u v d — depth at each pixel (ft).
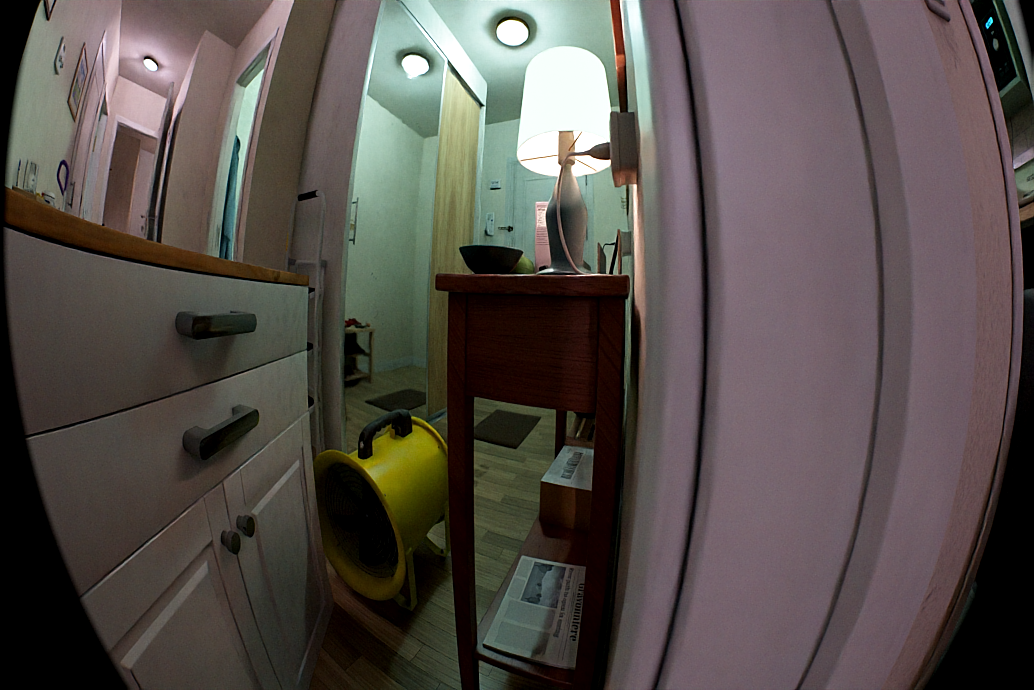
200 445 0.685
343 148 5.107
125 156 6.759
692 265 0.191
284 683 0.722
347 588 2.098
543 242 2.362
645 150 0.312
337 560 2.086
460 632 1.363
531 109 1.894
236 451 1.040
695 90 0.203
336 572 2.239
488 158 12.953
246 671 0.492
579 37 8.232
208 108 6.018
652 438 0.213
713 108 0.178
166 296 0.655
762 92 0.167
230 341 1.115
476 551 3.132
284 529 1.363
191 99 5.356
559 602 1.764
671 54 0.211
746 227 0.164
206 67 5.721
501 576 2.762
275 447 1.461
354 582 2.008
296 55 5.273
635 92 1.129
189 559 0.468
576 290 1.336
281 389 1.648
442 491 2.949
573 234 1.897
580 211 1.908
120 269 0.400
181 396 0.689
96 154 3.496
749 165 0.167
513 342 1.485
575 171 2.398
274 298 1.624
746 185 0.166
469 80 9.231
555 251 1.931
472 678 1.287
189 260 0.814
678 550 0.169
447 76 8.265
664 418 0.191
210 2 4.720
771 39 0.166
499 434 6.739
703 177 0.200
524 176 12.302
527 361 1.451
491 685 1.488
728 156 0.172
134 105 5.402
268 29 5.402
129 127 5.308
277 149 5.037
